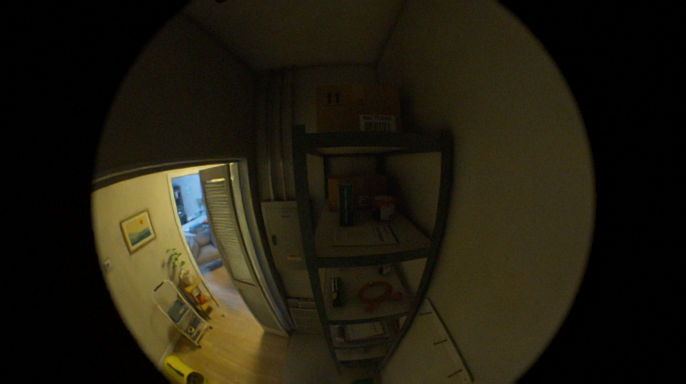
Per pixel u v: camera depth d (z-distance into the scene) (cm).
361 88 46.3
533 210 10.9
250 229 101.1
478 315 18.5
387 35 49.1
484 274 21.1
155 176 84.1
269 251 116.3
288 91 88.2
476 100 20.2
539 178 9.4
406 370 40.0
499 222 19.2
